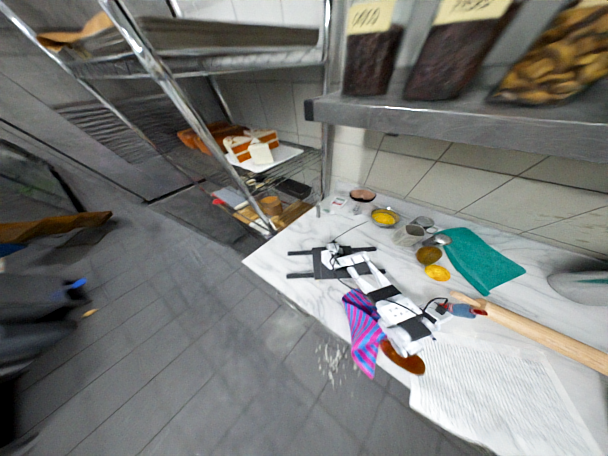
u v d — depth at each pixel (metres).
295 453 0.746
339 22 0.352
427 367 0.369
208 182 0.981
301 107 0.573
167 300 1.258
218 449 0.763
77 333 1.126
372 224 0.685
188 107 0.250
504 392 0.338
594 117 0.158
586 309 0.436
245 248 1.574
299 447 0.757
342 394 0.870
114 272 1.451
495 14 0.156
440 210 0.603
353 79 0.258
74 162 0.569
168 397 0.890
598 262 0.441
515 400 0.329
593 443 0.290
